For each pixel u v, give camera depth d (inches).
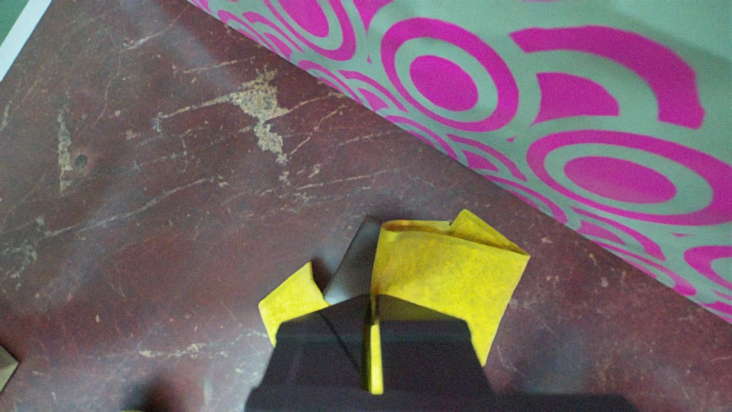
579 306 7.41
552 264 7.57
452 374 2.35
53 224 9.71
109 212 9.45
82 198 9.63
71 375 9.24
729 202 3.62
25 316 9.61
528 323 7.55
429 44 4.31
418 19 3.97
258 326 8.52
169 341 8.86
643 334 7.18
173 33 9.59
